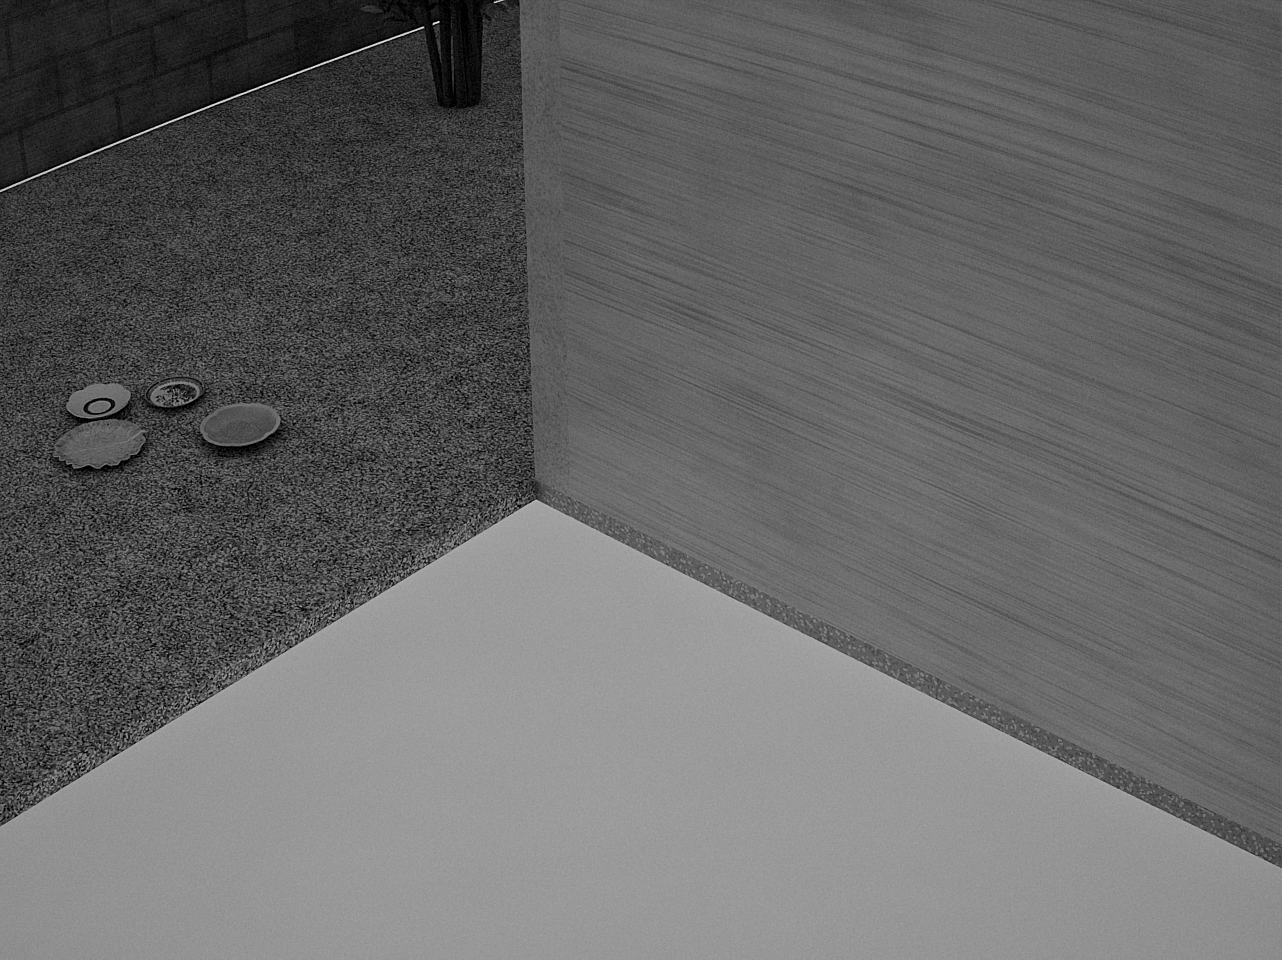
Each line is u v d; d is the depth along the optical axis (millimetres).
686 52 3057
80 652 3336
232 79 5683
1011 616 3105
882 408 3107
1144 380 2719
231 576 3545
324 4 5859
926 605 3231
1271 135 2395
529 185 3462
